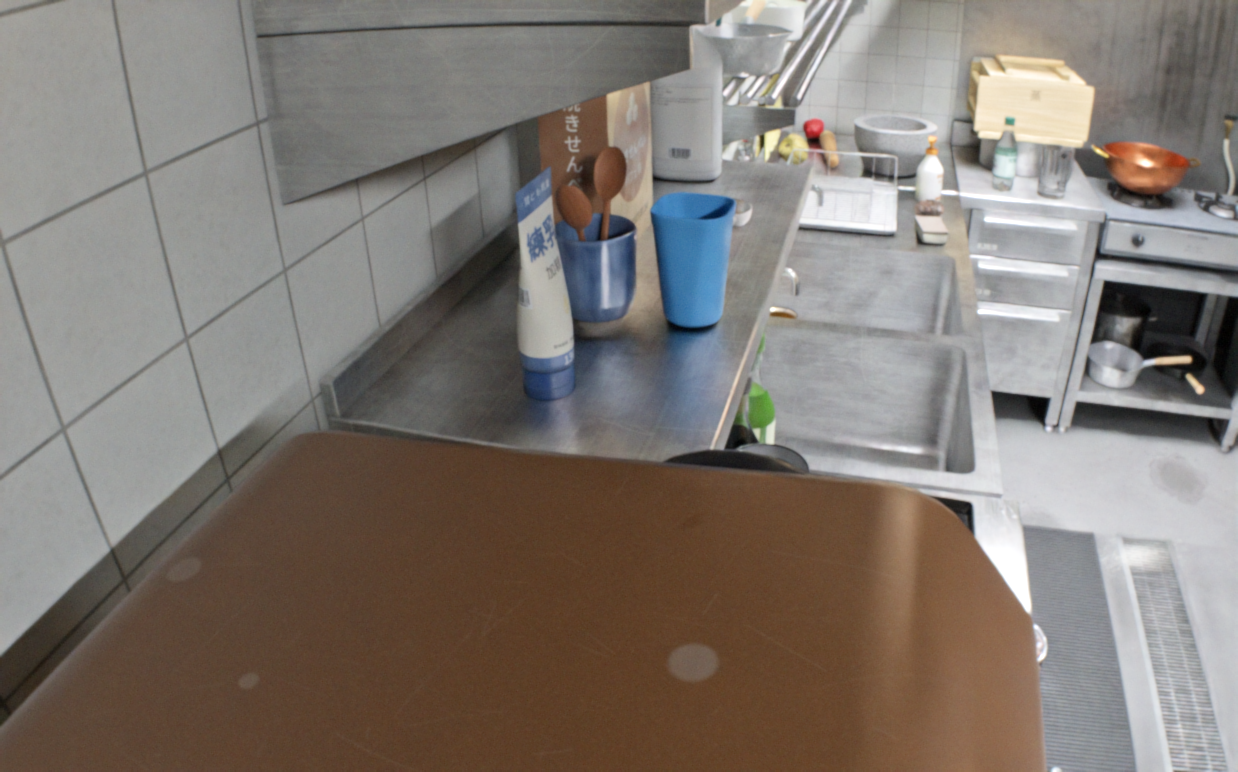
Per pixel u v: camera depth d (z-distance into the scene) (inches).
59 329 15.41
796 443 73.75
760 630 10.20
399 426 24.36
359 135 20.22
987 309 104.54
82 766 8.85
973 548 12.04
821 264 87.17
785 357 71.85
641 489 12.95
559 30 17.68
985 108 102.23
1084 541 91.64
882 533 11.52
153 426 18.25
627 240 27.63
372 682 9.97
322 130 20.44
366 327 26.55
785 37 49.81
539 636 10.47
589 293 28.07
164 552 18.86
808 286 88.69
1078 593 84.69
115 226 16.51
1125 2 102.77
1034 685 11.37
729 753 8.68
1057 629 80.50
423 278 29.67
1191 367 110.89
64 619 15.96
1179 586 84.10
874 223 87.58
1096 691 73.24
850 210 94.17
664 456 22.72
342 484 13.77
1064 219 96.99
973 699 9.61
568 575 11.42
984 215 99.84
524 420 24.44
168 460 18.81
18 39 13.39
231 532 12.84
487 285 32.65
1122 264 98.42
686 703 9.34
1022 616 12.32
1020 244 100.06
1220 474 100.35
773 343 71.57
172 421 18.83
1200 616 79.93
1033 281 101.62
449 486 13.47
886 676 9.38
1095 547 90.47
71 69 14.72
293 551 12.32
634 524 12.23
